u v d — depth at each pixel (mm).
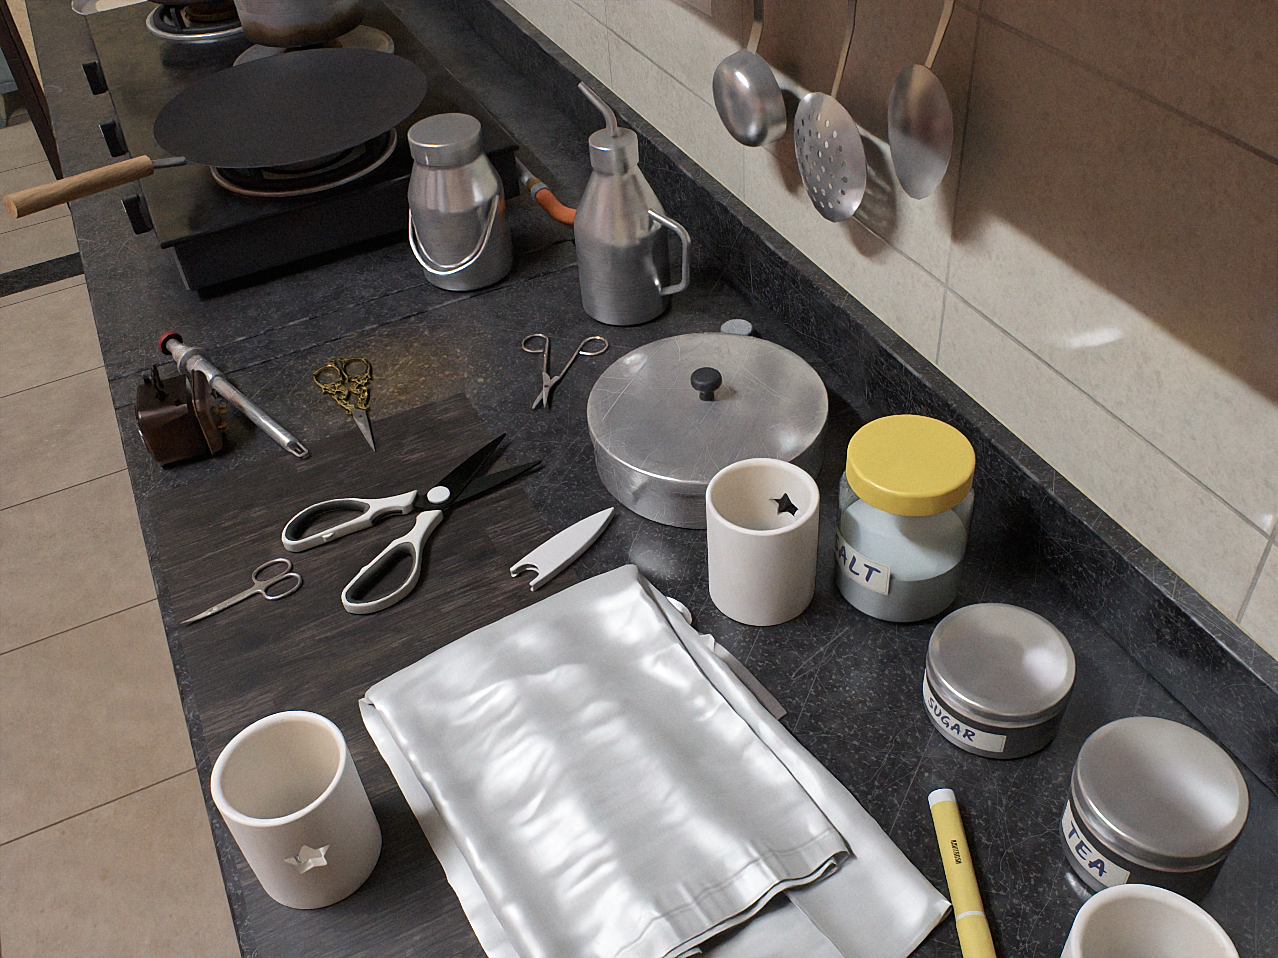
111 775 1807
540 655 785
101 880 1672
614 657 791
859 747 739
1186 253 642
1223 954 539
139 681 1943
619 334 1089
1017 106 725
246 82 1277
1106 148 669
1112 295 706
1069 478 808
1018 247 771
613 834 683
